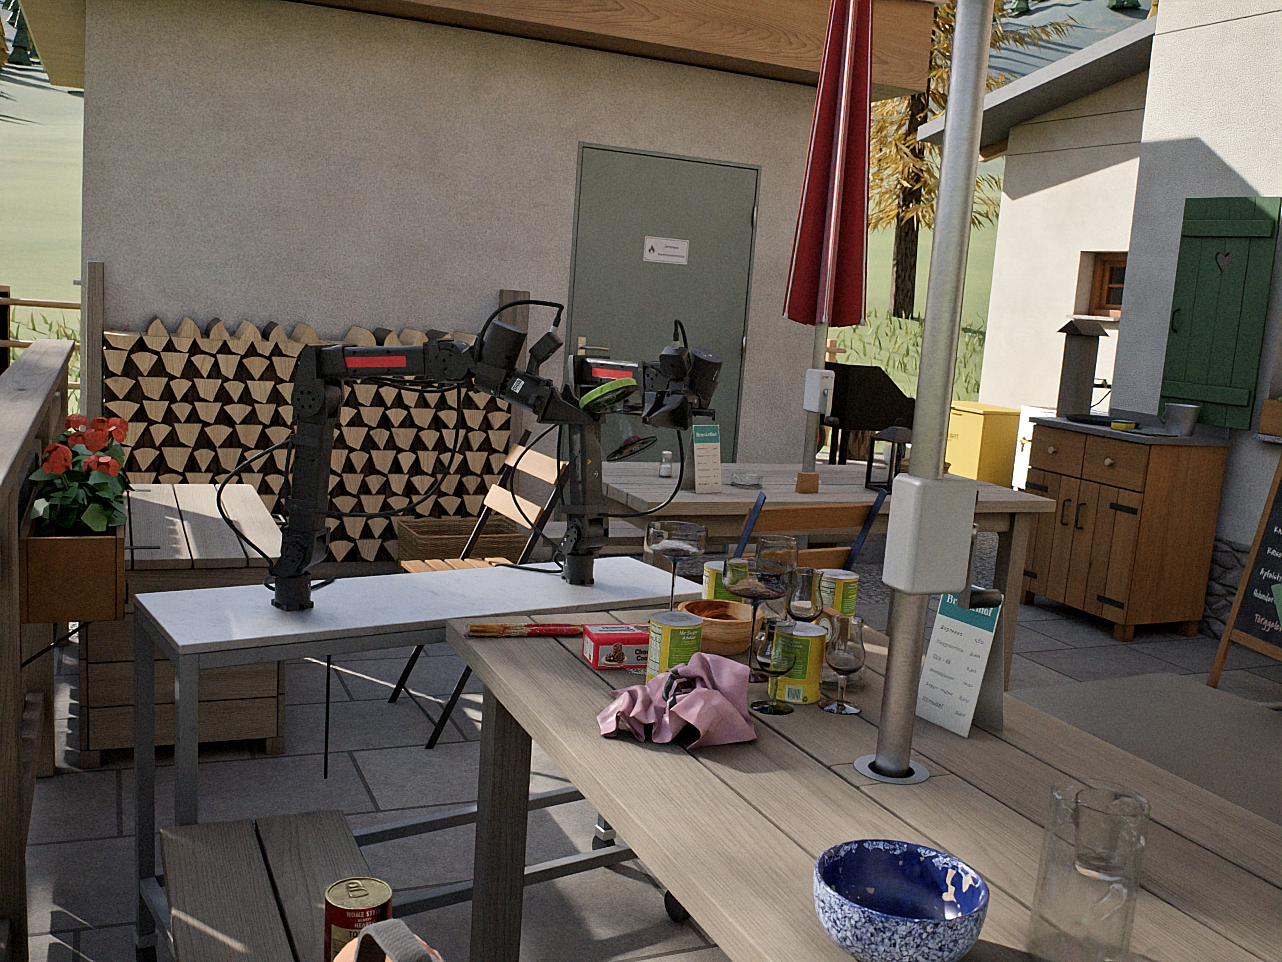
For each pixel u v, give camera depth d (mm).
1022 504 3838
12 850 1869
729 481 3765
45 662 2889
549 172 5532
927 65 5929
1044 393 9540
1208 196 5272
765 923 1071
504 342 1871
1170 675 2230
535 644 1874
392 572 5226
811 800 1352
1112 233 8876
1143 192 5615
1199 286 5160
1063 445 5347
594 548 2377
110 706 3016
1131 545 4981
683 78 5724
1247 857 1272
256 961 1457
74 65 6947
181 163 4875
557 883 2626
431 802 2990
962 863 1061
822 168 3720
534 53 5404
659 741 1490
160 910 2001
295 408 1950
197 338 4699
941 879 1075
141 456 4690
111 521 2114
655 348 5911
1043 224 9547
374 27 5097
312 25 4991
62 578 1999
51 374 2689
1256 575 4382
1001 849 1256
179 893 1602
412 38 5170
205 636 1838
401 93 5193
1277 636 4215
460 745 3380
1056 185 9410
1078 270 9202
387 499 5129
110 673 2995
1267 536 4374
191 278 4970
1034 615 5424
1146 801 1412
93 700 2989
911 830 1290
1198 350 5174
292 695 3671
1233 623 4432
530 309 5610
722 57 5521
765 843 1234
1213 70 5237
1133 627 5072
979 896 1019
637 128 5672
